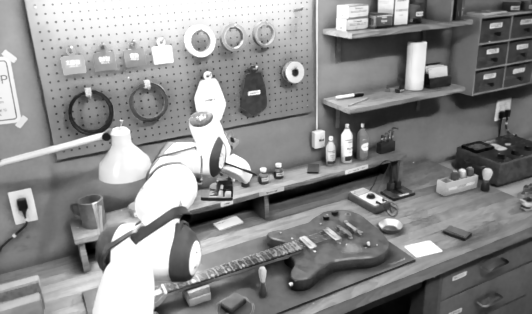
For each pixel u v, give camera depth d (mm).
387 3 1902
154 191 997
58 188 1633
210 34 1650
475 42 2147
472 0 2254
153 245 954
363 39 2033
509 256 1854
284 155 2024
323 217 1779
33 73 1493
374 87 2138
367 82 2112
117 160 1328
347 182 2206
